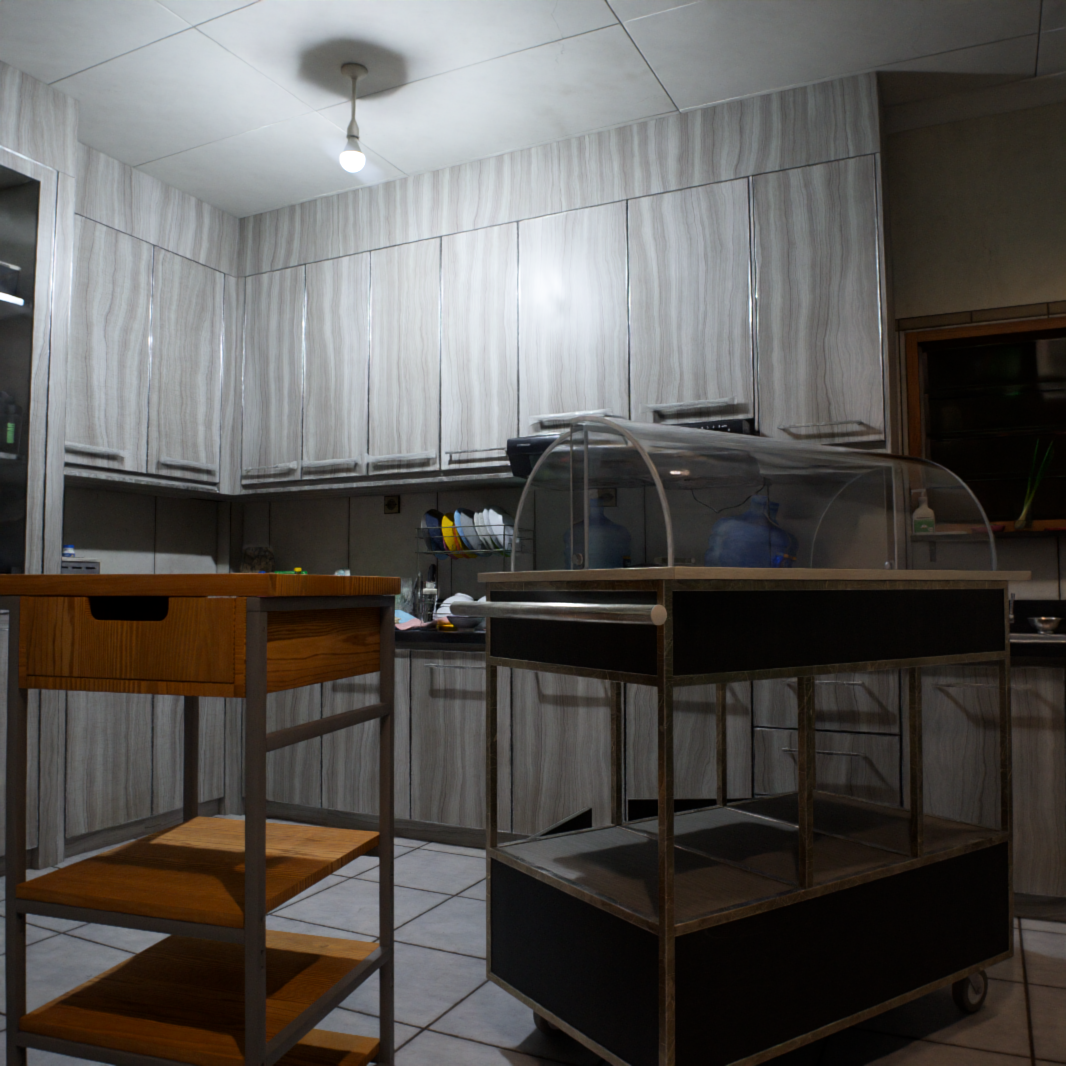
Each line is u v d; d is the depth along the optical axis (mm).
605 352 3542
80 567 3666
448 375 3851
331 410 4114
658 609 1450
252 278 4367
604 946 1624
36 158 3158
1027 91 3206
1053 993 2111
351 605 1673
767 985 1608
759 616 1638
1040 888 2576
